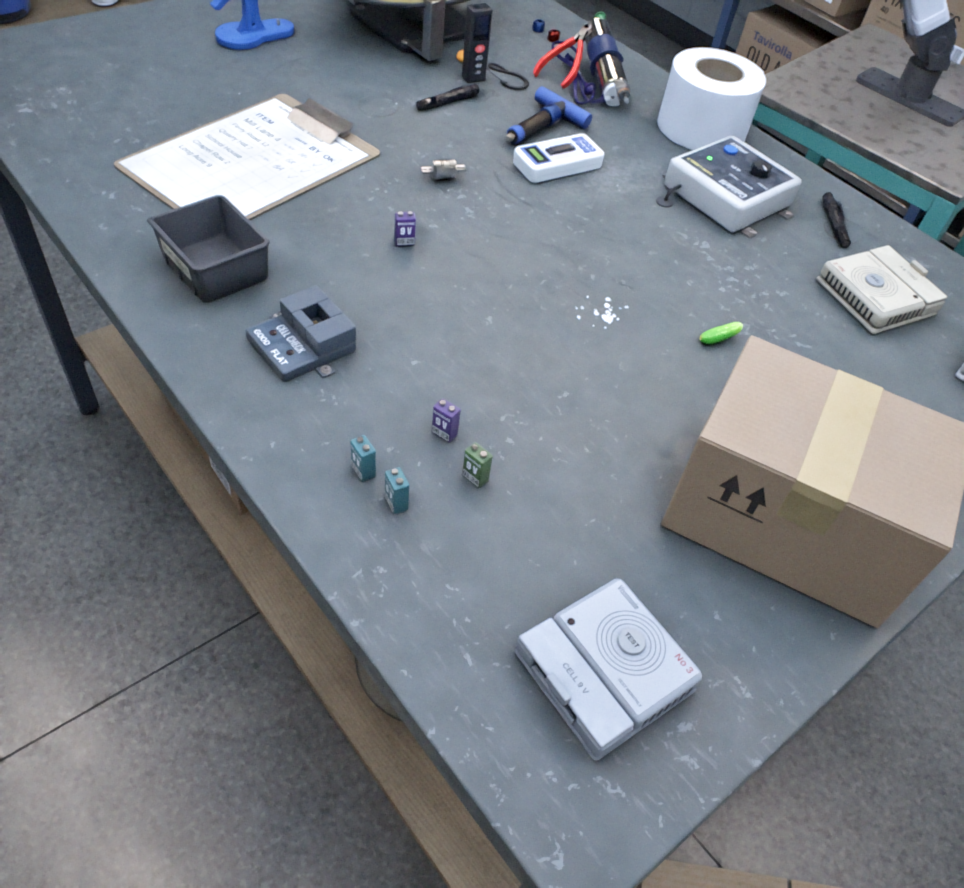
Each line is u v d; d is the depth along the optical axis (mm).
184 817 1470
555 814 717
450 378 1028
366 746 1383
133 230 1139
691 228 1284
